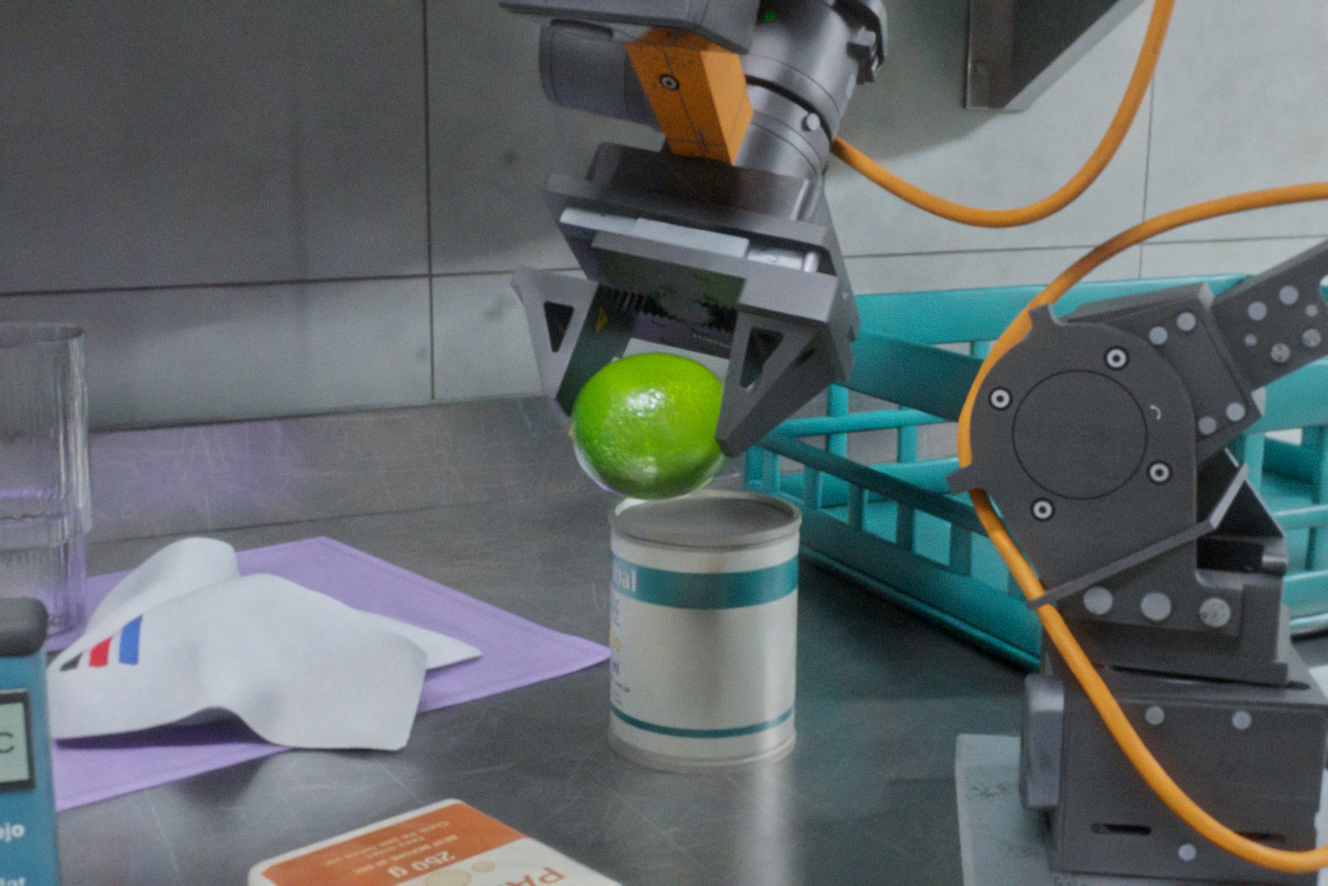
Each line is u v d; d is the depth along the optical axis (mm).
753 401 565
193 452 1070
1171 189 1404
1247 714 572
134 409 1084
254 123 1080
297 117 1091
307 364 1126
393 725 744
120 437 1049
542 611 935
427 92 1124
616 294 623
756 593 711
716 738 719
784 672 733
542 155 1166
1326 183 594
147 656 743
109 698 732
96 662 737
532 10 515
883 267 1300
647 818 679
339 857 583
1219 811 582
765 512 750
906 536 910
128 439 1052
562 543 1067
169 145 1061
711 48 527
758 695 722
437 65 1123
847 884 626
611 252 579
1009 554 598
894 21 1262
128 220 1060
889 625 917
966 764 687
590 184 590
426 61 1119
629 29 517
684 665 713
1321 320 572
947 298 1100
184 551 812
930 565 891
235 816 677
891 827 673
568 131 1171
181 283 1081
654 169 590
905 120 1283
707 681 714
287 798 694
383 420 1119
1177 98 1388
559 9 511
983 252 1337
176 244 1075
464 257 1157
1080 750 583
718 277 567
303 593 783
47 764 491
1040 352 579
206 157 1072
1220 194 1427
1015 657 834
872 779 719
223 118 1072
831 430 1080
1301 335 575
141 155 1055
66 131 1034
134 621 753
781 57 603
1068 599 593
